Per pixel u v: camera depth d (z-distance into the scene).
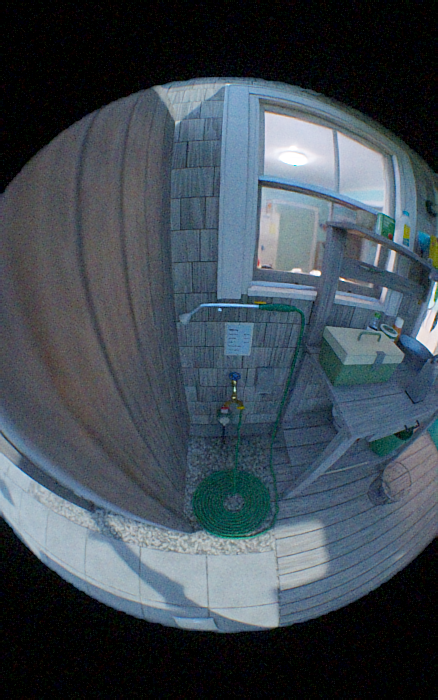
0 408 0.066
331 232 0.573
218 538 0.814
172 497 0.624
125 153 0.186
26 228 0.079
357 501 0.907
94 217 0.189
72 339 0.194
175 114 0.278
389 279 0.684
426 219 0.466
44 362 0.143
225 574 0.597
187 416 1.163
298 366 0.997
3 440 0.326
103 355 0.276
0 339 0.071
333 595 0.290
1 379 0.071
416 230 0.537
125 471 0.307
